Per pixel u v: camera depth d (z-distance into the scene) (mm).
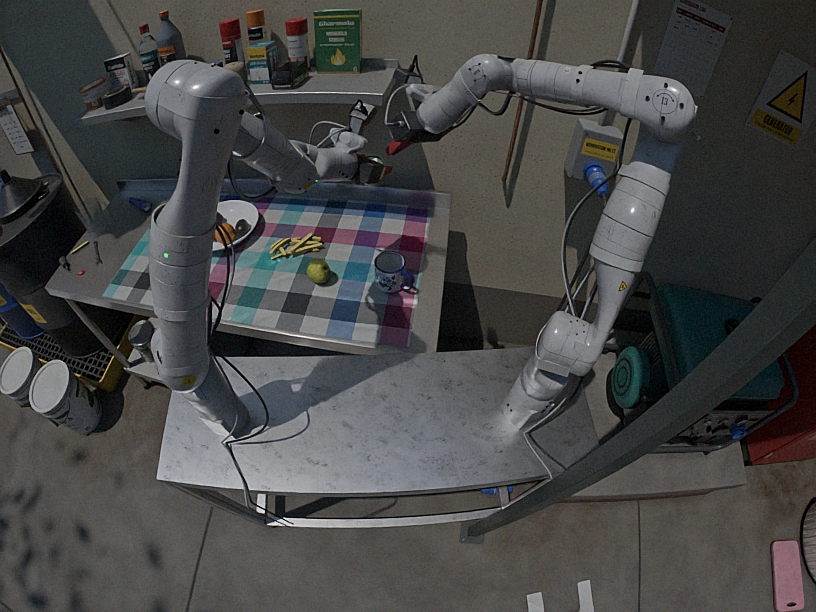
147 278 1111
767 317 241
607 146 1028
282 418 825
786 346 236
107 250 1195
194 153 347
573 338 593
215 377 660
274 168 564
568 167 1146
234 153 490
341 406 852
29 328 1661
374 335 1016
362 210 1330
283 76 885
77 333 1553
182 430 782
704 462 1314
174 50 914
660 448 1323
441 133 780
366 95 890
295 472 750
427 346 1002
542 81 524
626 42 798
